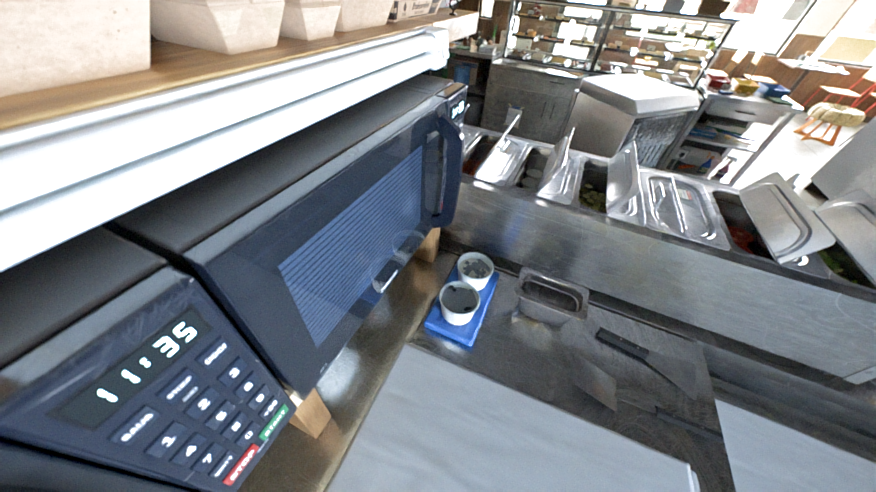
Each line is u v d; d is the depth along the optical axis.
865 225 0.679
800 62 4.693
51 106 0.190
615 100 2.200
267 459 0.538
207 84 0.249
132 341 0.181
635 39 5.823
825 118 4.164
